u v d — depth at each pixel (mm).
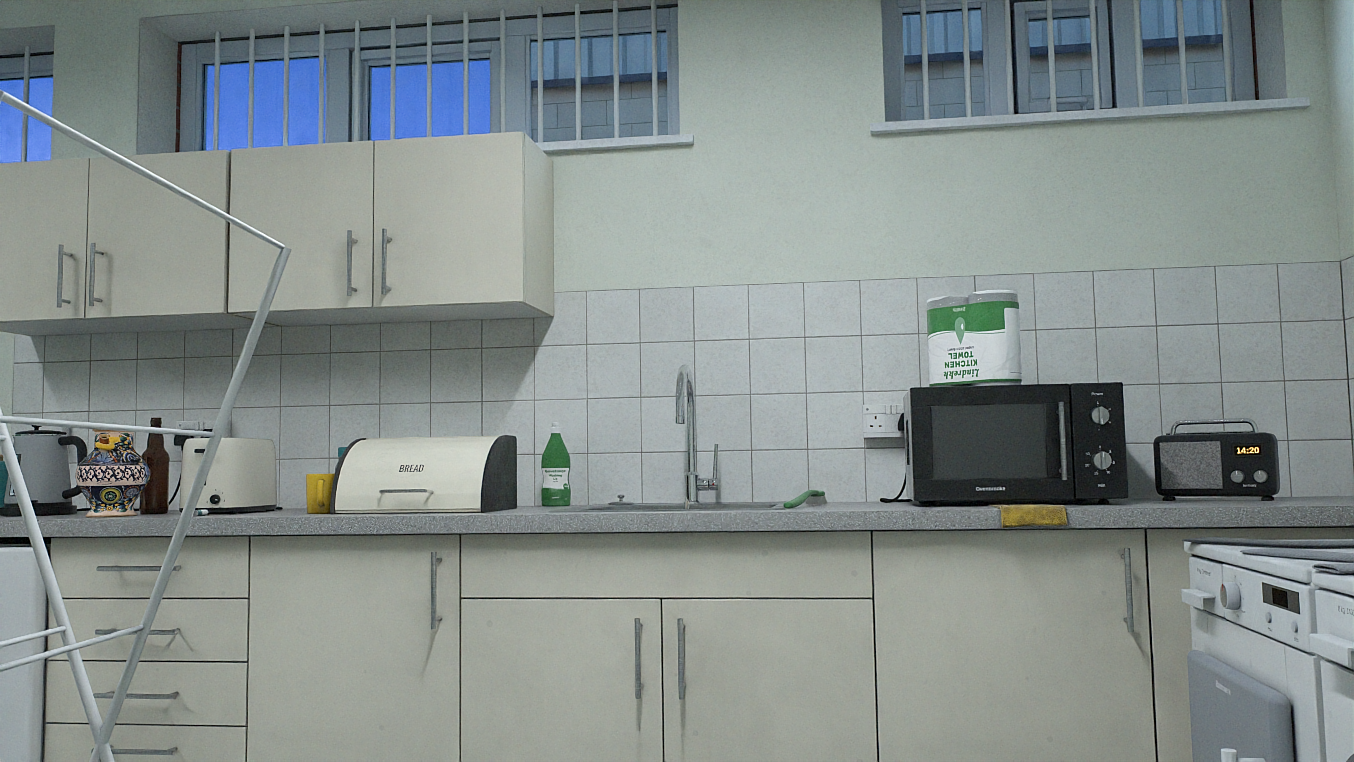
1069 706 2324
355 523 2539
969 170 3021
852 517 2380
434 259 2901
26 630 2634
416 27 3516
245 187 2995
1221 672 1911
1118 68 3194
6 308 3068
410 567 2553
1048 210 2982
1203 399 2888
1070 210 2974
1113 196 2961
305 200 2967
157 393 3312
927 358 2997
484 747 2495
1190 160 2940
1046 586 2350
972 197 3014
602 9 3421
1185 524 2283
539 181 3039
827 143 3083
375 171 2945
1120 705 2310
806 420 3032
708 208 3116
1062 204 2978
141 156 3047
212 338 3300
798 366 3045
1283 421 2856
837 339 3036
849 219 3057
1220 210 2919
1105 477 2479
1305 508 2253
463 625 2524
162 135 3521
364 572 2568
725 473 3050
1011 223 2994
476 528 2497
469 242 2891
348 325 3242
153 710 2614
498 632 2511
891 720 2373
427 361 3199
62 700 2649
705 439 3066
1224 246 2910
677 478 3068
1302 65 2919
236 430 3266
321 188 2963
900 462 2985
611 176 3164
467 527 2500
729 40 3147
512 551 2522
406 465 2707
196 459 2821
